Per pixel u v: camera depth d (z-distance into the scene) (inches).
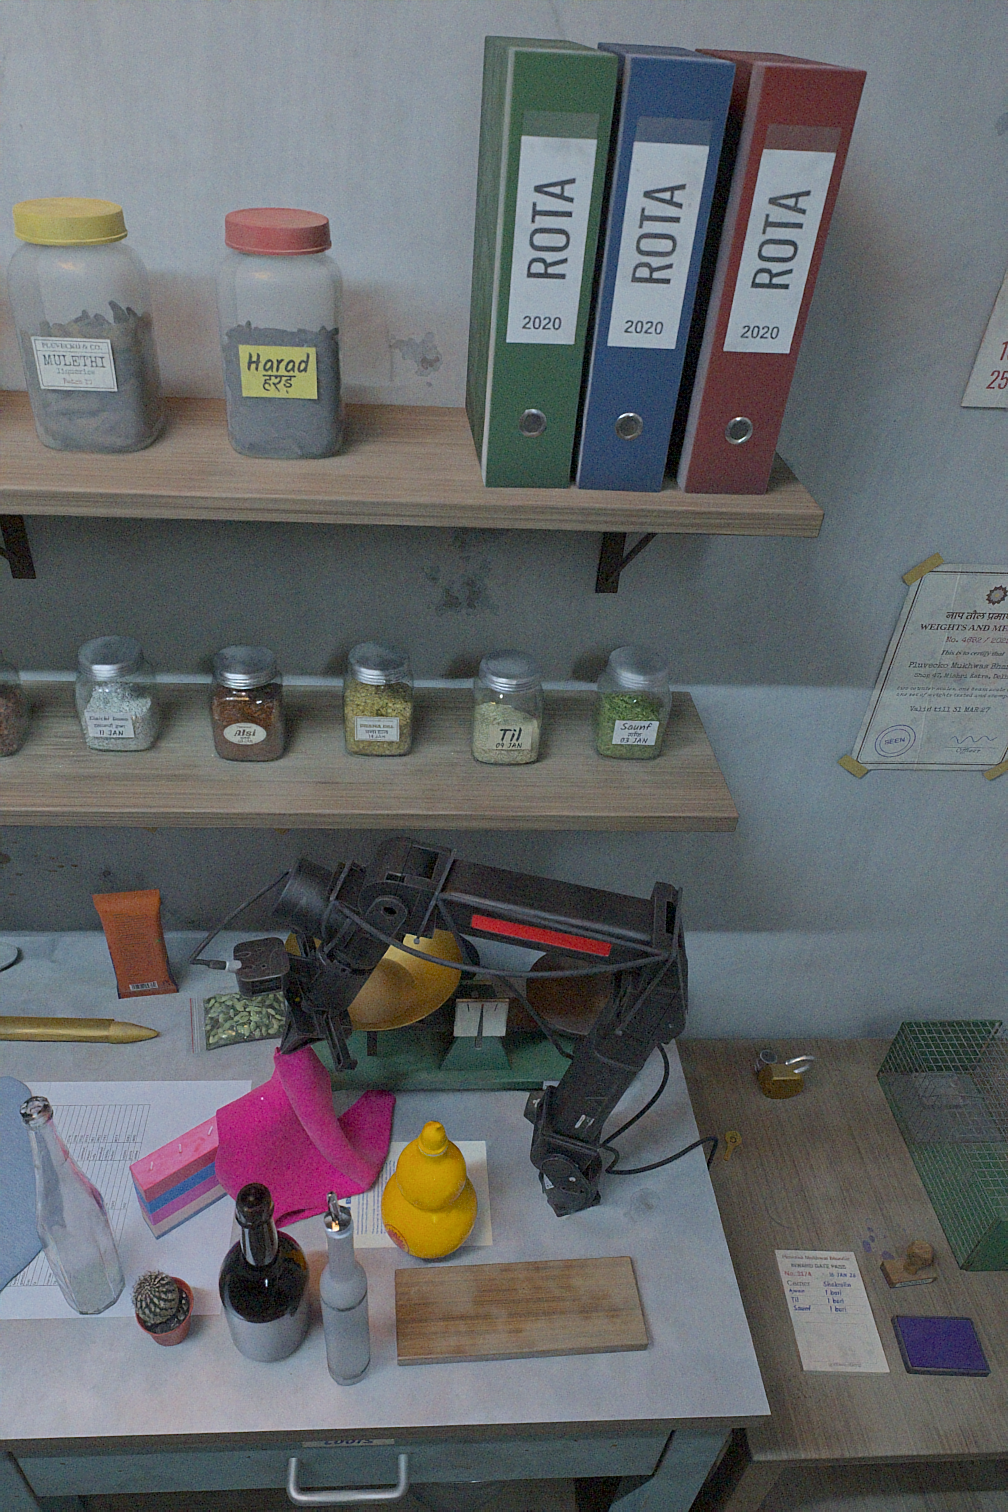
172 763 42.24
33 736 43.19
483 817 40.89
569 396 32.09
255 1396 38.66
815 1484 59.02
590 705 47.29
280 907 36.40
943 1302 51.95
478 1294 41.41
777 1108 60.54
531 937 35.36
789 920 58.96
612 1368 40.12
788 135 28.01
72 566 43.46
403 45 33.01
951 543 44.83
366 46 32.98
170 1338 39.16
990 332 39.16
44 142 34.14
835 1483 59.12
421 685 47.95
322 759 42.99
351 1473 41.99
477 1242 43.83
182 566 43.70
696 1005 63.24
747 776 52.27
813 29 33.28
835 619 46.89
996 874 57.47
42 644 45.68
